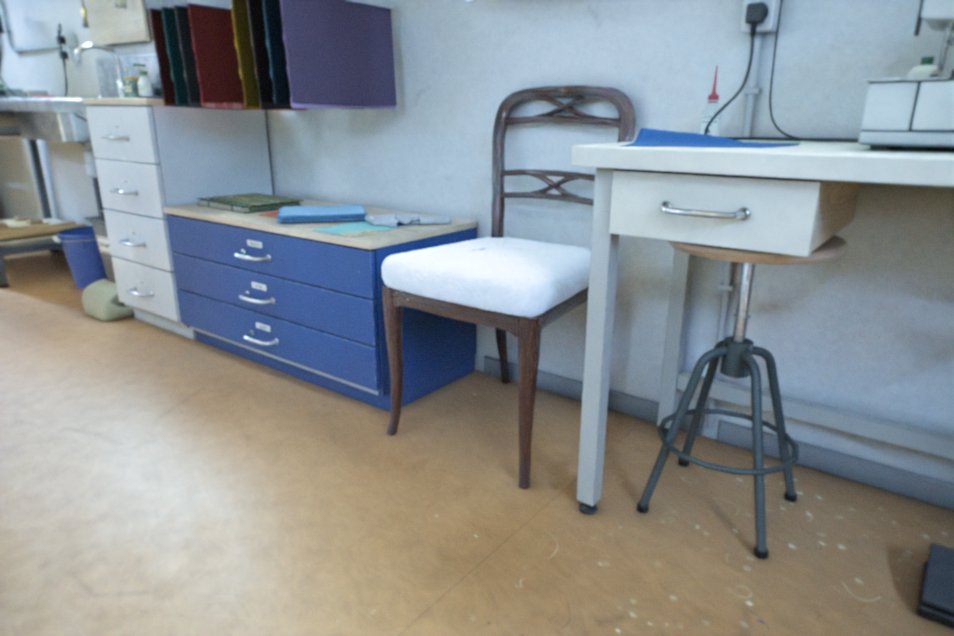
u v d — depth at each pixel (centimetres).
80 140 269.1
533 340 136.8
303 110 236.8
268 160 253.5
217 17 193.3
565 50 170.3
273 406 187.6
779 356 155.9
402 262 154.0
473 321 144.2
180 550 126.1
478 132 192.9
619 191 114.5
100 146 239.2
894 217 135.5
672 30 153.1
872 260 139.7
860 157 89.6
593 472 134.1
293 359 198.0
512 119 179.3
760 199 100.9
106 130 233.7
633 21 158.1
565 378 194.1
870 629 108.3
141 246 236.1
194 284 222.7
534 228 189.0
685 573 120.7
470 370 212.1
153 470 154.0
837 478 152.9
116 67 305.4
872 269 140.1
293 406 187.7
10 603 112.8
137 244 235.0
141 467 155.3
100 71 315.1
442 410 185.8
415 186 212.9
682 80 154.4
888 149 101.2
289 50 166.4
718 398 160.8
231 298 210.8
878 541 130.5
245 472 153.2
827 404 152.0
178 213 217.1
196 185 232.1
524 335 137.2
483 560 123.6
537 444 167.0
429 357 193.5
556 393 197.2
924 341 137.6
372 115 217.0
